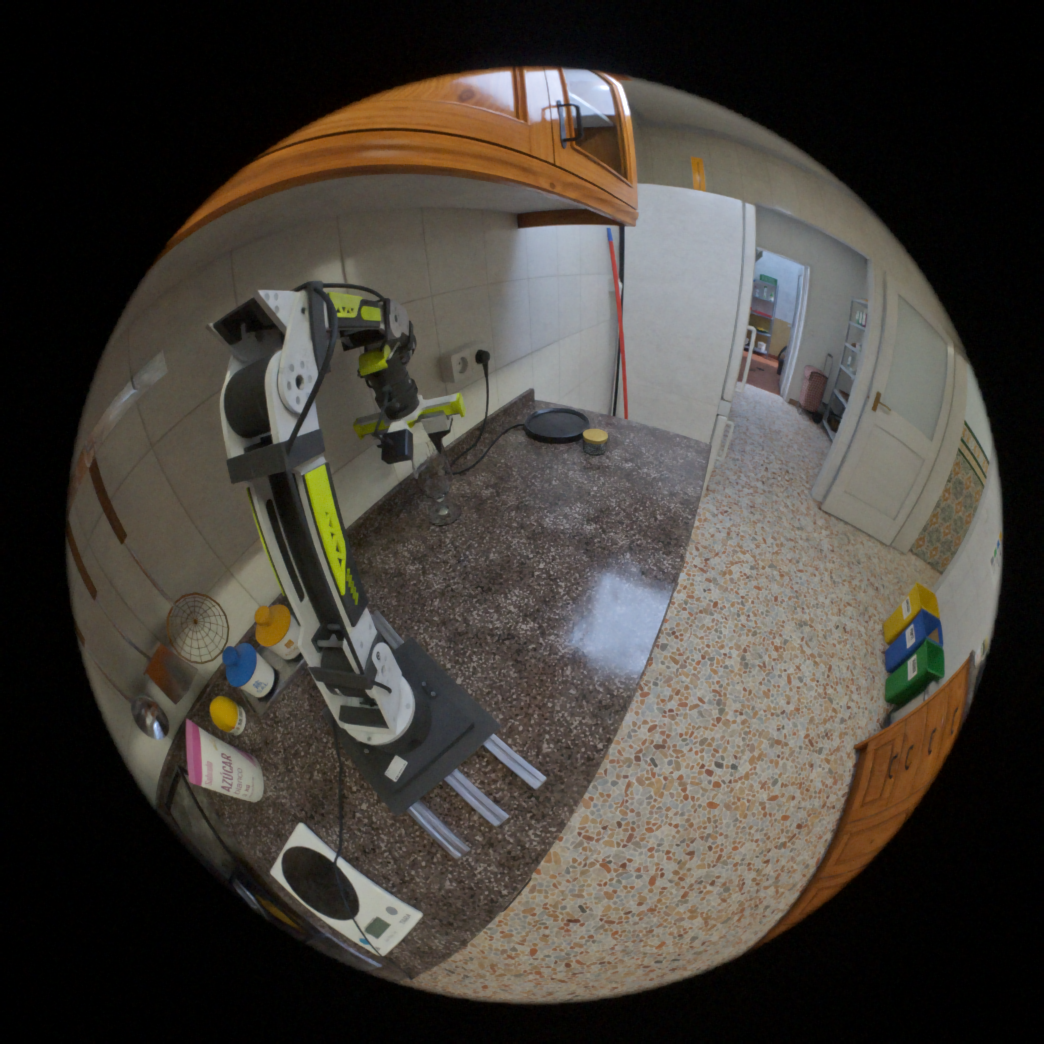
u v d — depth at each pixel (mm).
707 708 1151
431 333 615
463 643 481
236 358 157
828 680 1103
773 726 1029
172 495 266
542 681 437
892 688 866
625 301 1400
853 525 1803
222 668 377
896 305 625
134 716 126
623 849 789
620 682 428
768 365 4732
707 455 811
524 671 448
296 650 439
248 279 237
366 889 193
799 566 1611
